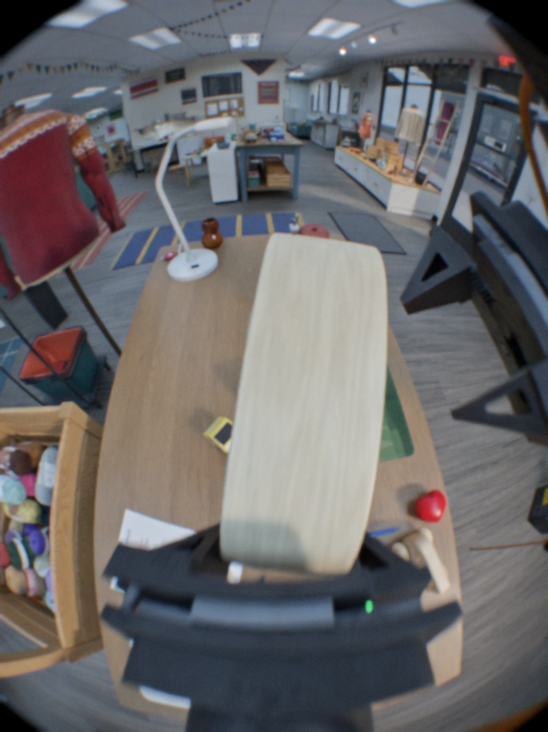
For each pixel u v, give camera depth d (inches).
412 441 19.24
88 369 49.29
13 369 59.00
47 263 21.31
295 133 263.13
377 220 103.93
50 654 6.45
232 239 34.85
